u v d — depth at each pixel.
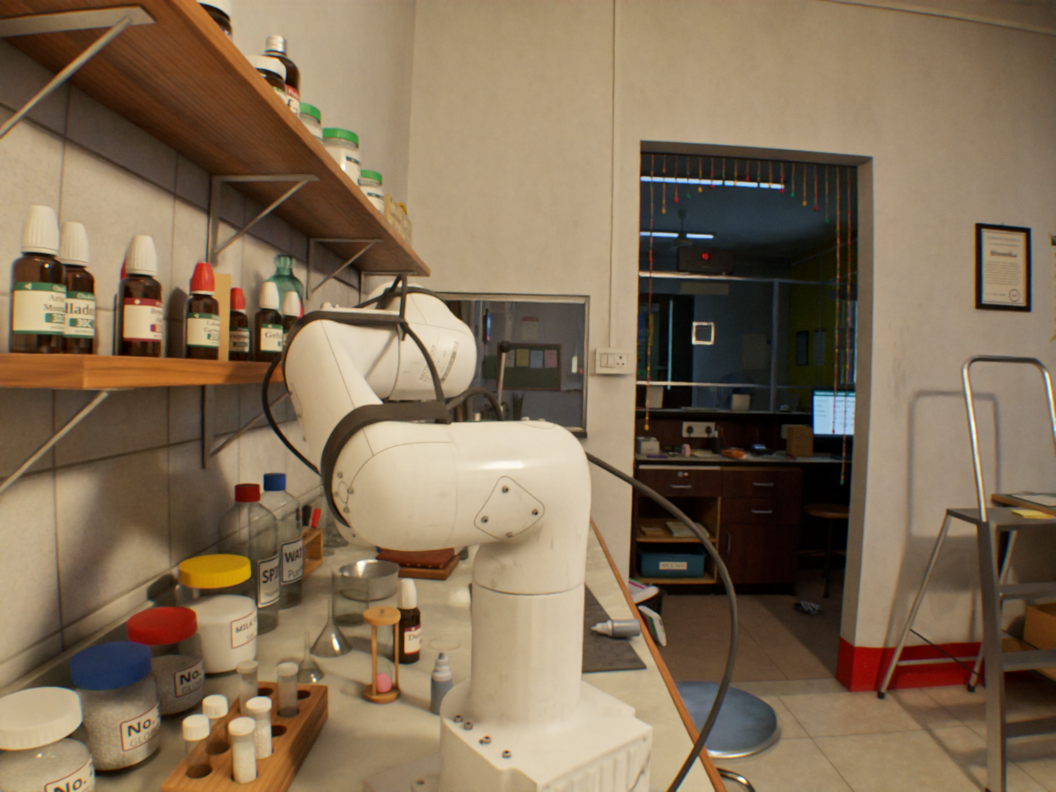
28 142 0.478
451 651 0.752
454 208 2.246
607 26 2.238
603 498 2.282
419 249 2.247
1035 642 2.135
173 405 0.741
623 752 0.407
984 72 2.267
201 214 0.791
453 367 0.569
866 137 2.265
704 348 7.945
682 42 2.244
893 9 2.248
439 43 2.229
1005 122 2.274
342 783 0.486
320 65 1.224
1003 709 1.636
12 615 0.473
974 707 2.144
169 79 0.525
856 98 2.261
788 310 7.952
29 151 0.481
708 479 3.399
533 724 0.413
